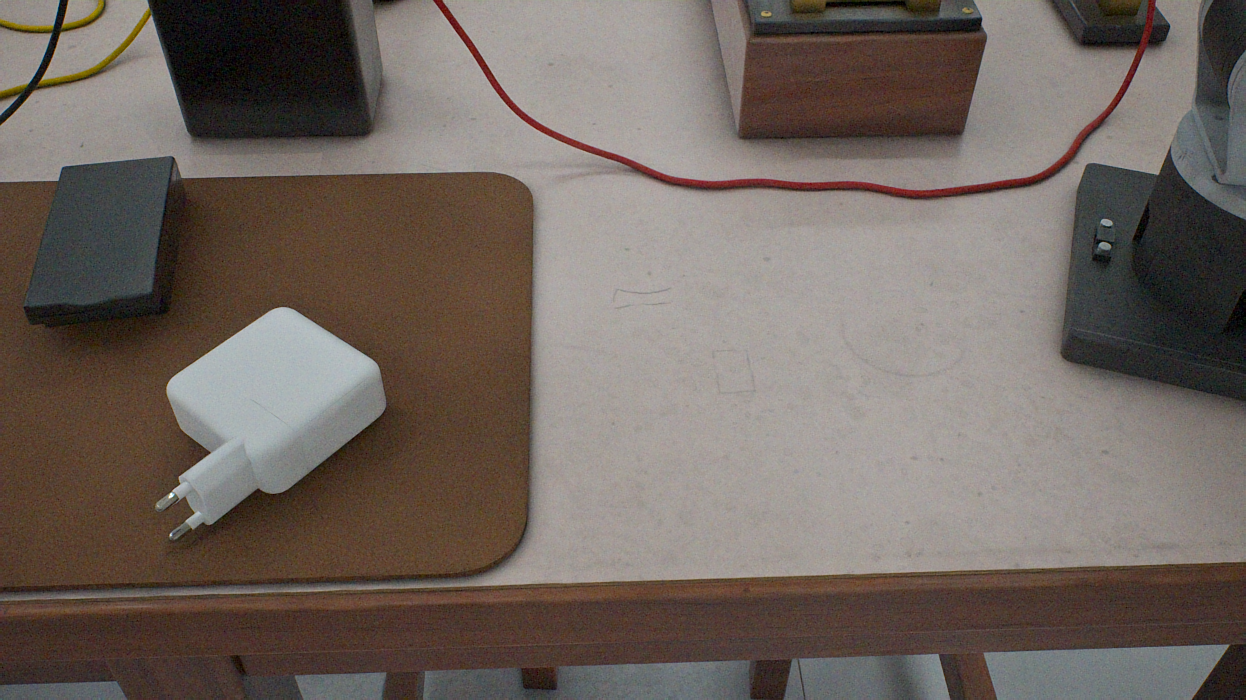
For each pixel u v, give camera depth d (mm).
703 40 737
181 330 540
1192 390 519
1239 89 452
